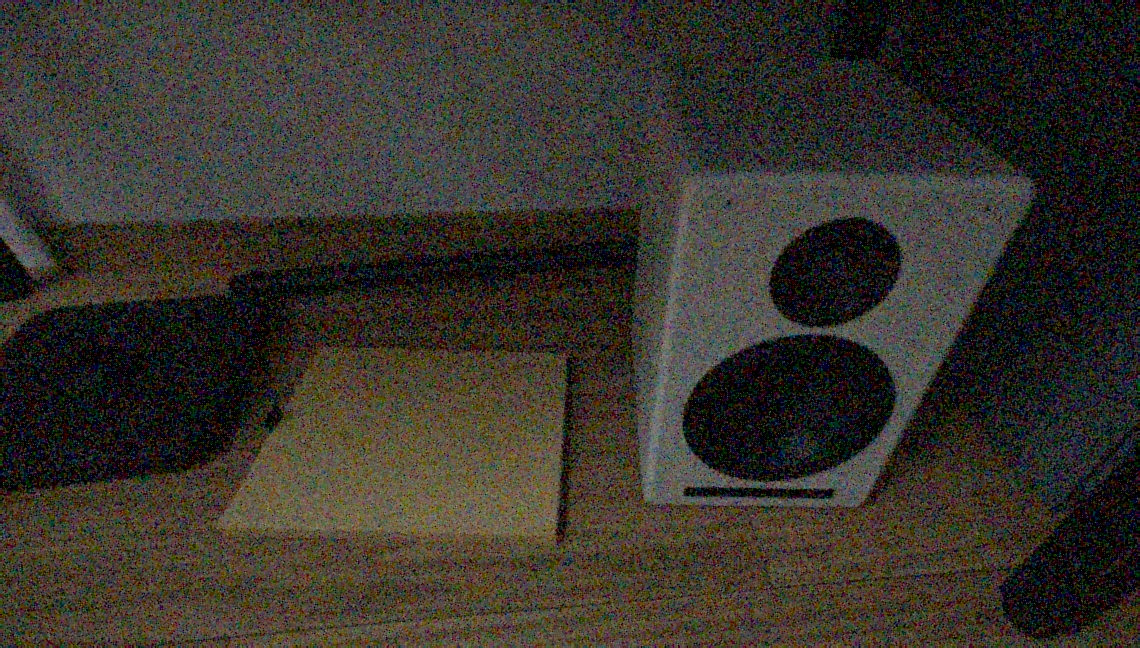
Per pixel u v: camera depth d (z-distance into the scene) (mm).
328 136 757
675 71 484
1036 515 545
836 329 400
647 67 739
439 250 868
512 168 809
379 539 510
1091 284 497
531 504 525
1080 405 512
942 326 397
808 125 390
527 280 832
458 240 861
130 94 705
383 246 855
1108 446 489
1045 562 429
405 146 775
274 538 514
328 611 466
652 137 506
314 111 736
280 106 728
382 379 642
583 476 571
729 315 393
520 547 511
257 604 470
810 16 718
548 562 501
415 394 626
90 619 461
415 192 818
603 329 749
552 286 821
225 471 569
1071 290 515
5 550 505
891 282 372
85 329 683
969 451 603
